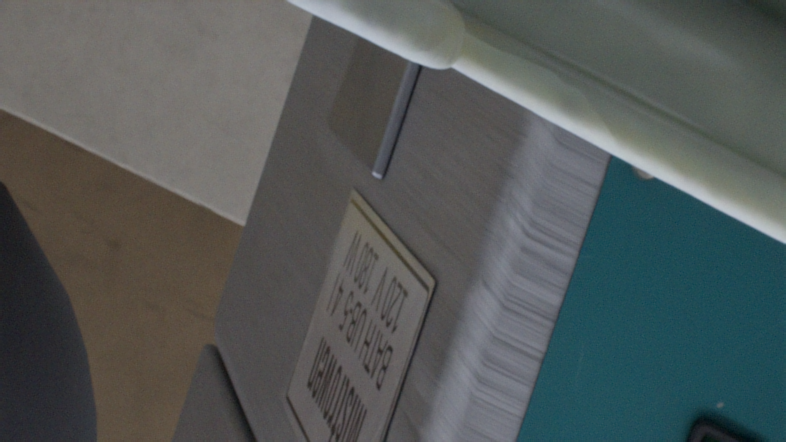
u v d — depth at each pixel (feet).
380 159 1.503
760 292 1.255
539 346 1.238
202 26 2.935
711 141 0.841
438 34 0.678
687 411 1.256
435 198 1.362
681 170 0.836
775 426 1.266
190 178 2.957
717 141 0.843
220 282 3.105
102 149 2.932
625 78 0.856
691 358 1.252
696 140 0.838
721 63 0.861
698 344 1.252
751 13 0.899
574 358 1.240
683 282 1.246
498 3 0.896
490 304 1.233
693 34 0.869
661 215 1.239
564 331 1.237
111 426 3.103
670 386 1.252
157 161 2.947
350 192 1.595
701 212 1.243
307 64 1.907
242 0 2.940
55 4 2.898
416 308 1.322
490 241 1.236
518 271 1.230
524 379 1.238
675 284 1.245
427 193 1.384
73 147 3.046
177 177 2.954
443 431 1.238
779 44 0.883
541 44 0.873
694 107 0.849
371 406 1.353
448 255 1.295
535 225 1.229
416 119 1.470
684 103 0.850
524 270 1.231
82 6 2.904
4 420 0.318
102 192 3.061
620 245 1.237
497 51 0.871
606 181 1.231
